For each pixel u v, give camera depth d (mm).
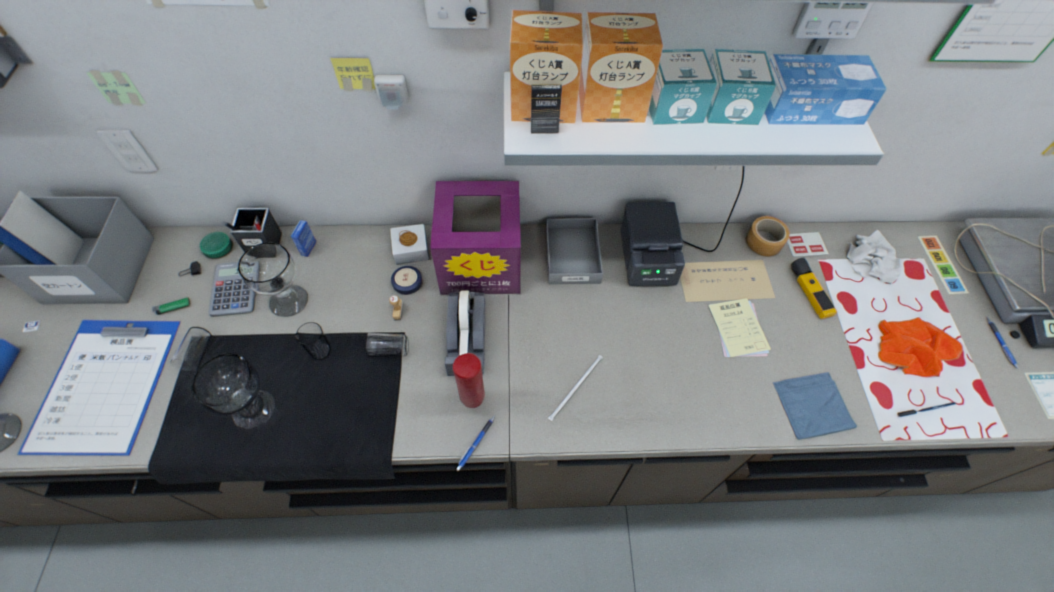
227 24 1063
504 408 1300
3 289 1410
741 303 1472
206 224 1535
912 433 1306
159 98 1193
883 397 1351
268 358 1340
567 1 1053
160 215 1497
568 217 1573
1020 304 1418
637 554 1869
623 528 1910
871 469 1491
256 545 1838
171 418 1256
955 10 1100
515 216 1340
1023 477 1765
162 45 1093
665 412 1310
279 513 1762
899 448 1310
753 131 1088
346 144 1320
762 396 1341
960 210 1617
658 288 1490
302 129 1278
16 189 1397
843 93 1044
